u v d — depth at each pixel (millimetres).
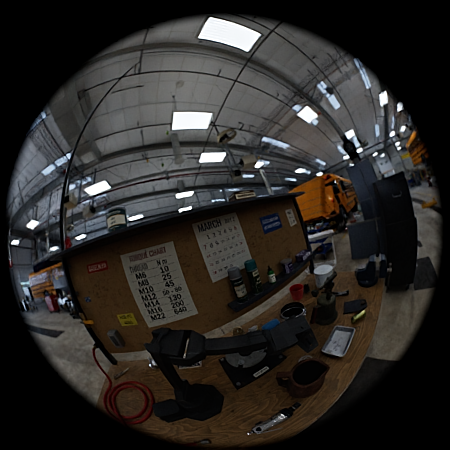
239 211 782
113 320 393
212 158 5068
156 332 209
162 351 153
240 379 268
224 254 699
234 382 257
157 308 514
